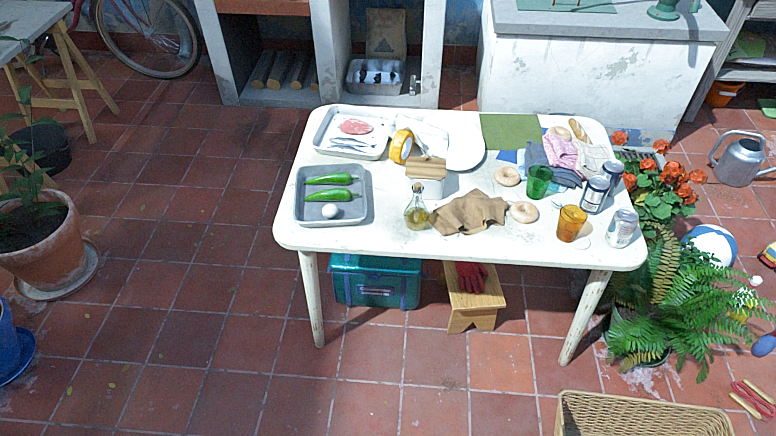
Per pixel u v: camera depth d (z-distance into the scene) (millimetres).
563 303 2147
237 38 3066
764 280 2228
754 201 2573
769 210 2529
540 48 2491
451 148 1756
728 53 2905
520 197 1593
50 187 2588
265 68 3269
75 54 2713
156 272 2268
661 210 1958
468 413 1821
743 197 2594
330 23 2733
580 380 1906
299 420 1804
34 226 2071
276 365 1952
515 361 1961
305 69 3282
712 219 2486
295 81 3161
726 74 2899
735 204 2559
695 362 1956
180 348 2004
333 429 1781
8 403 1850
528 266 2286
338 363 1958
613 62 2511
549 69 2567
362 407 1836
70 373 1931
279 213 1547
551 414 1816
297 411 1827
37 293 2183
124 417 1813
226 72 3006
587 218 1528
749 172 2568
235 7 2712
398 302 2068
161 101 3221
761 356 1952
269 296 2176
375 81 3222
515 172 1637
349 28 3346
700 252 2001
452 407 1835
